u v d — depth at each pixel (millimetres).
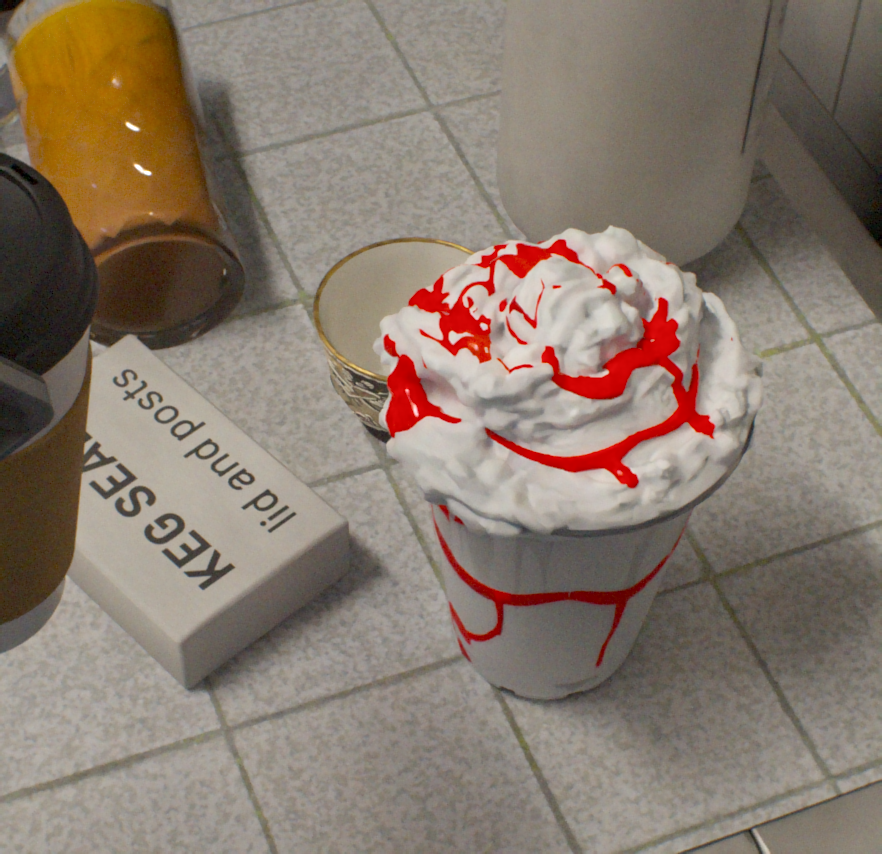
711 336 530
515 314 502
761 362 527
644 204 667
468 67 794
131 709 602
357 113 775
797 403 686
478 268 534
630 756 596
